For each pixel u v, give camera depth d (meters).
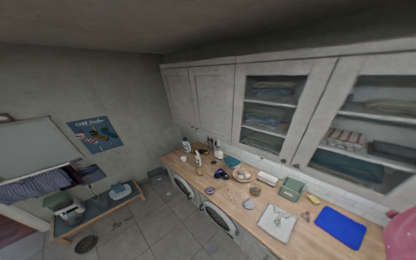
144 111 1.845
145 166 2.234
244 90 0.791
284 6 0.519
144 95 1.758
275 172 1.345
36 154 1.306
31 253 1.434
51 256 1.406
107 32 0.787
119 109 1.632
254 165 1.507
